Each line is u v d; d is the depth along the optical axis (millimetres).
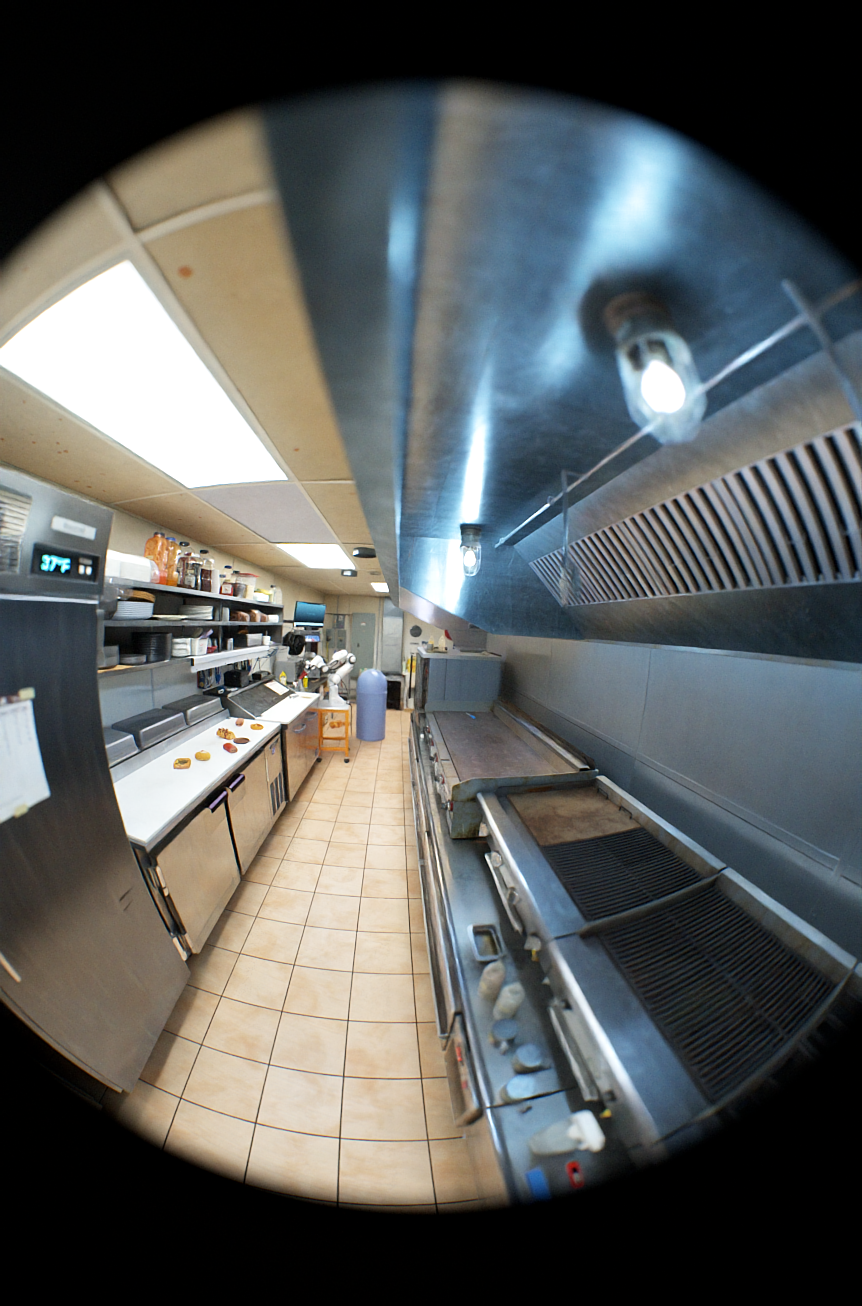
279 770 2439
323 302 176
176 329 362
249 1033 606
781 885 489
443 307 383
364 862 2092
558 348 449
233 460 1062
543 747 2075
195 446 901
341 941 1317
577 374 514
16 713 362
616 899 738
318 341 232
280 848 2091
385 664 7296
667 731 1294
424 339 471
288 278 322
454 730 2652
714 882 655
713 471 602
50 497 425
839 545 361
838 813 386
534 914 719
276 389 675
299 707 3033
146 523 1617
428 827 1752
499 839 1126
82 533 572
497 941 821
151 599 1373
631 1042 245
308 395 724
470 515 1569
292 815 2592
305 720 3164
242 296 339
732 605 834
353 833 2458
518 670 3464
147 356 410
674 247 144
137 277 189
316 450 1054
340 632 7322
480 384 606
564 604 981
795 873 457
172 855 946
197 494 1337
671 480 756
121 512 1357
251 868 1786
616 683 1763
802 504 412
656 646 1423
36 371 243
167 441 819
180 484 1183
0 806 259
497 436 832
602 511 1146
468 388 626
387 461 468
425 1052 668
